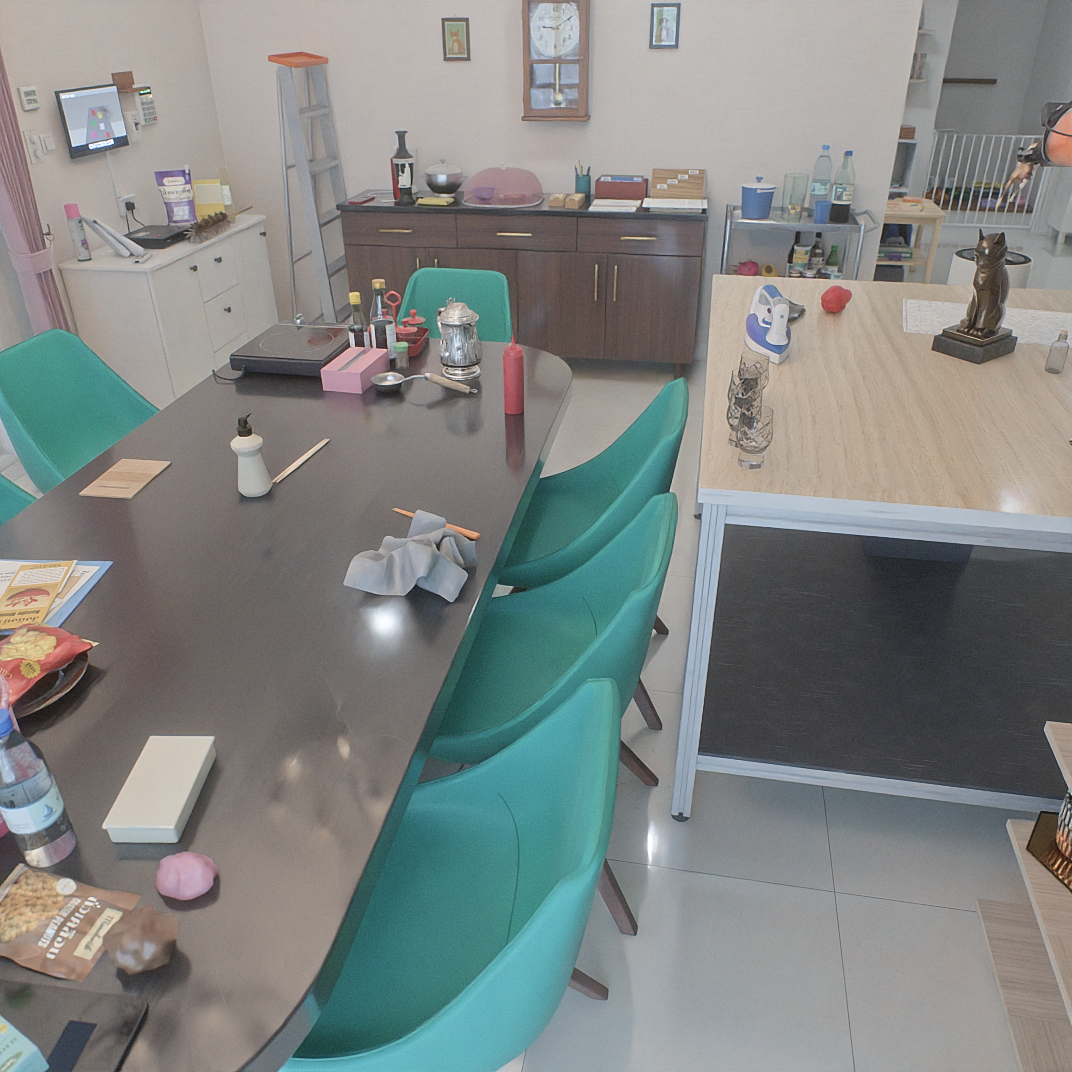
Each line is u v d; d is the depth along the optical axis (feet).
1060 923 4.767
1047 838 5.243
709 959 5.871
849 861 6.532
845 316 8.235
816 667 7.269
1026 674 7.158
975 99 26.230
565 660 6.253
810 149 13.760
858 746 6.488
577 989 5.507
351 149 15.081
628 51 13.542
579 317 14.367
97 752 4.170
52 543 5.823
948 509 5.104
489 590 5.491
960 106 26.397
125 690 4.551
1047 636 7.585
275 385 8.233
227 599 5.249
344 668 4.690
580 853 3.357
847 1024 5.476
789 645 7.523
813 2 12.766
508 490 6.395
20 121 10.878
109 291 11.794
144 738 4.249
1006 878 6.380
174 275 12.086
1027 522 5.052
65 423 8.711
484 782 4.835
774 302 7.055
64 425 8.698
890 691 7.003
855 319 8.154
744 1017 5.526
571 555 6.893
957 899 6.236
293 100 13.465
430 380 7.954
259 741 4.226
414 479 6.560
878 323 8.048
